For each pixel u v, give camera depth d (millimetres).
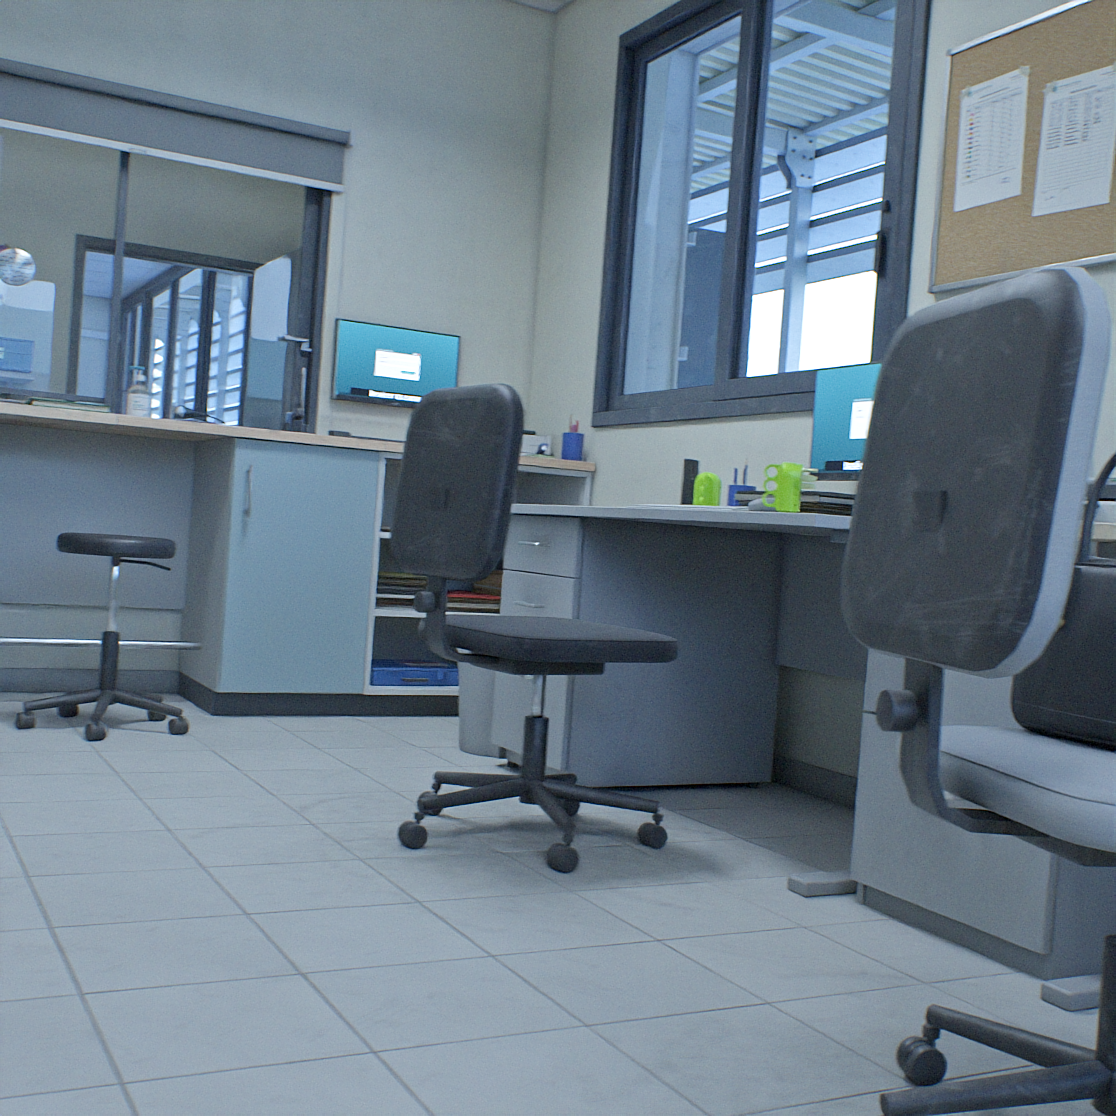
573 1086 1610
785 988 2026
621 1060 1701
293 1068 1604
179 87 4650
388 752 3845
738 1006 1934
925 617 1363
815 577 3547
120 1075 1549
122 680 4657
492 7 5181
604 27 4940
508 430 2581
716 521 2785
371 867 2565
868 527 1530
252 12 4754
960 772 1434
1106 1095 1448
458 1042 1721
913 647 1384
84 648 4602
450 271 5157
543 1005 1879
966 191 3249
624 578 3442
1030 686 1526
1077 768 1325
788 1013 1919
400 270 5062
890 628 1436
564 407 5058
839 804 3547
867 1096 1643
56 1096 1483
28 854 2474
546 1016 1837
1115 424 2849
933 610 1349
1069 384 1201
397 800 3191
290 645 4335
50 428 4475
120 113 4547
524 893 2453
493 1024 1793
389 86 5004
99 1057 1595
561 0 5162
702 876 2672
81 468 4528
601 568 3409
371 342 4978
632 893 2506
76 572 4538
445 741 4114
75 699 3851
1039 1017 1978
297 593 4337
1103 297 1221
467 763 3758
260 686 4296
